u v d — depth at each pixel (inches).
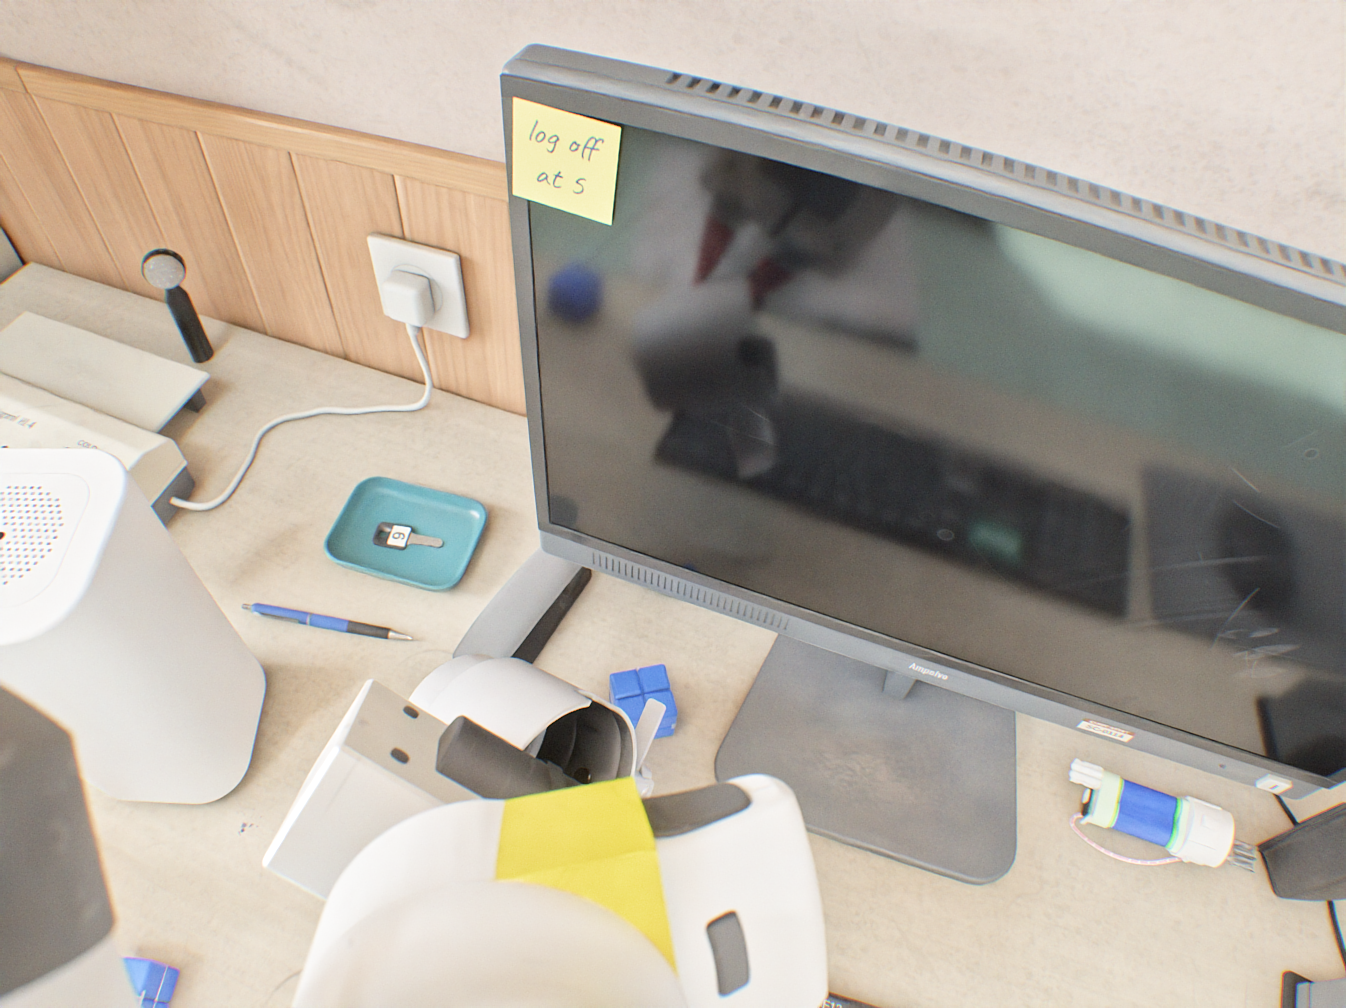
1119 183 17.61
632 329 15.23
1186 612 15.57
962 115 17.83
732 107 11.66
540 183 13.39
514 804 8.08
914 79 17.61
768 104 11.83
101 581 14.79
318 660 24.09
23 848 3.74
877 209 11.80
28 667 14.24
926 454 15.00
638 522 19.70
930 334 13.08
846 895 21.06
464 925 5.92
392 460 28.84
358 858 7.77
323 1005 5.65
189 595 18.37
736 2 17.67
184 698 18.02
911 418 14.51
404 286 25.86
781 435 15.95
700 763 23.08
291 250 28.34
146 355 29.40
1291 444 12.01
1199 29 14.77
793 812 8.09
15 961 3.55
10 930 3.56
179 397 28.23
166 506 26.05
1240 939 20.59
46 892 3.84
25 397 25.62
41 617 13.86
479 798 10.01
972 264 11.90
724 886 7.60
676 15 18.34
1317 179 15.89
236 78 23.78
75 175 29.25
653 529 19.70
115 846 20.25
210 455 28.43
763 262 13.18
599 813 7.57
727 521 18.51
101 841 20.29
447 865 6.75
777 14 17.57
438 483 28.37
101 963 4.27
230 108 24.50
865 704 24.00
